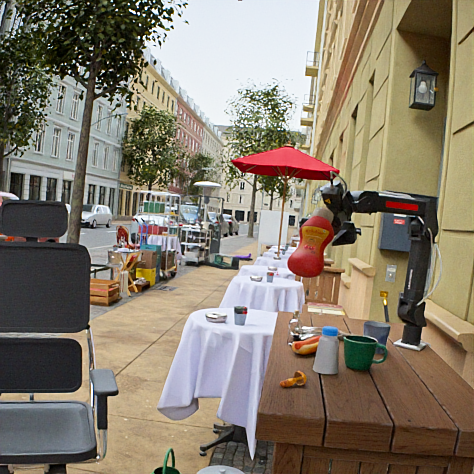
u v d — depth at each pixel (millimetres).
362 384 1152
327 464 1060
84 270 1970
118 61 6779
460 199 1706
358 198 1364
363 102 4941
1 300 1836
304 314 1974
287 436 935
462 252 1651
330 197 1281
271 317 2815
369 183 4073
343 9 9953
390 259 3561
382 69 3756
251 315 2815
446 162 1923
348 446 935
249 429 2464
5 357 1831
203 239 13790
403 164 3428
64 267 1936
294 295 4284
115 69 6944
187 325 2562
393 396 1085
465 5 1644
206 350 2398
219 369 2457
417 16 2935
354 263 4028
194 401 2713
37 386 1907
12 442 1588
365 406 1008
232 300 4376
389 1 3520
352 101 6227
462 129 1737
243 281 4269
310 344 1359
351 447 935
